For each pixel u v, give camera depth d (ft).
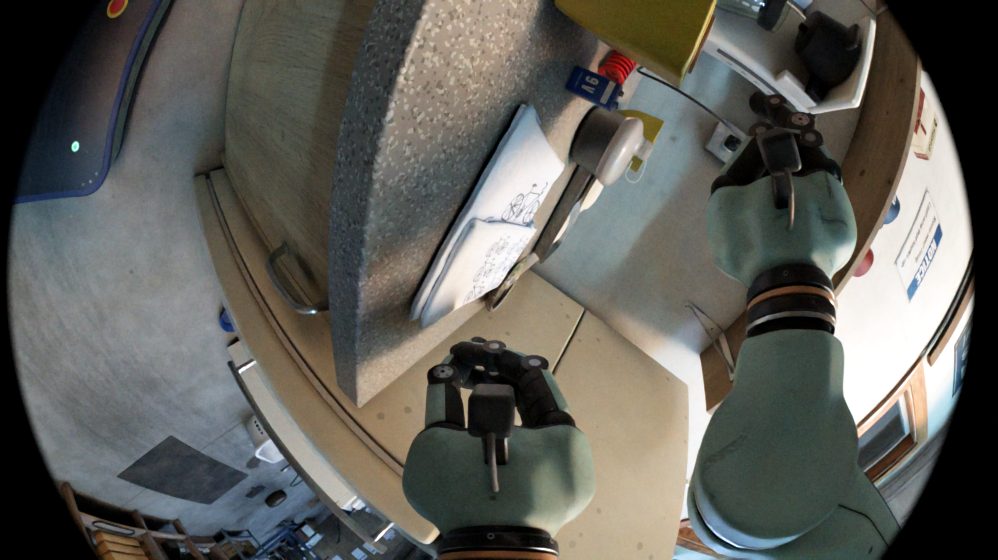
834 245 0.213
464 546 0.254
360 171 0.381
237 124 1.086
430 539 0.663
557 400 0.550
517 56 0.421
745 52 0.651
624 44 0.310
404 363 1.009
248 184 1.168
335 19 0.436
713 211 0.453
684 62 0.263
